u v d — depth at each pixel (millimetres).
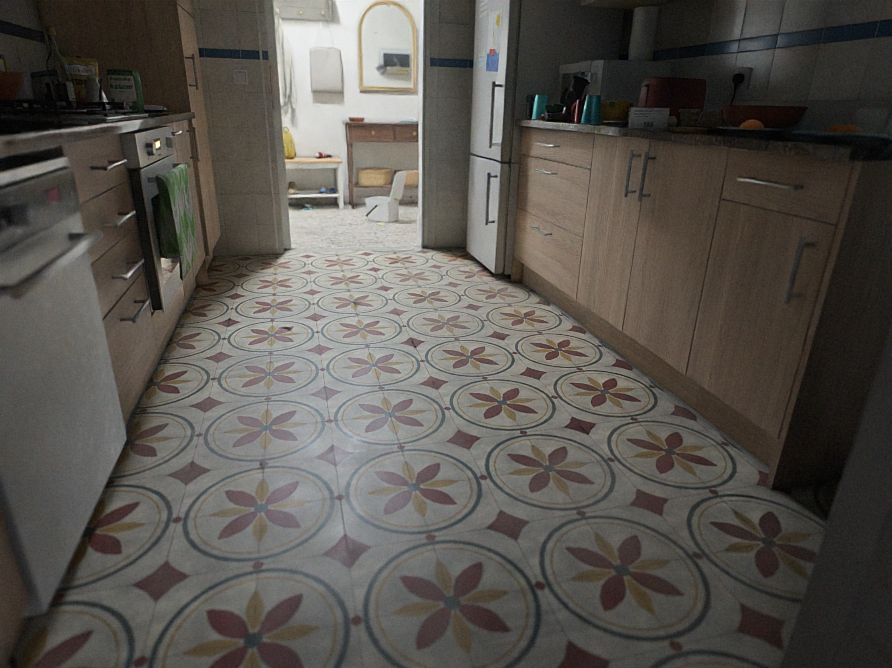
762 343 1580
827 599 950
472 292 3201
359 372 2223
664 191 1949
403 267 3655
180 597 1204
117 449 1477
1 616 912
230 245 3806
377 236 4481
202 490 1534
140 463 1640
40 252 1116
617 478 1625
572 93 2672
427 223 4086
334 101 5484
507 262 3397
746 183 1595
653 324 2064
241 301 2971
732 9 2366
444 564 1307
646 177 2043
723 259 1702
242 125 3566
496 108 3172
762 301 1569
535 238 3027
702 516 1481
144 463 1641
